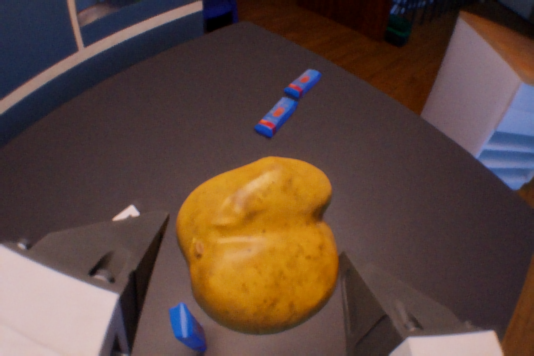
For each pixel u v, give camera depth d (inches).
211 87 28.55
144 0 35.03
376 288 4.21
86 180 21.29
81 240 3.27
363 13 109.16
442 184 23.06
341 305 17.06
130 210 20.05
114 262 3.27
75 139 23.83
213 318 4.86
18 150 22.75
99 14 39.55
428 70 103.92
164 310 16.21
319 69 31.51
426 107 75.97
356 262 5.03
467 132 59.12
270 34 35.91
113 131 24.55
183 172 22.30
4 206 18.99
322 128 25.90
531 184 72.64
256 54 32.64
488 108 51.05
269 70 30.76
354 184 22.52
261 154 23.74
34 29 25.47
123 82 28.91
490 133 51.26
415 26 131.54
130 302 3.23
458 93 61.01
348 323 4.49
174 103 26.95
